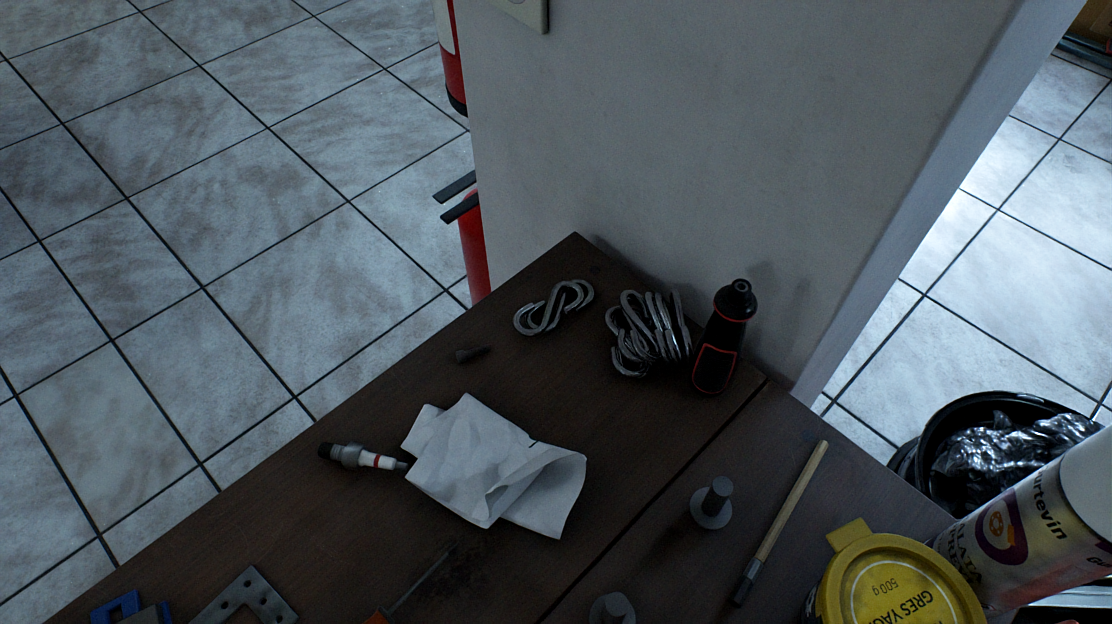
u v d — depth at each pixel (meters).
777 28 0.449
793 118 0.482
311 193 1.744
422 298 1.553
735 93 0.507
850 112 0.446
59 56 2.059
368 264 1.609
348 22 2.210
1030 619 1.012
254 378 1.419
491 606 0.522
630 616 0.506
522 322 0.681
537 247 0.905
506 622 0.516
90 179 1.754
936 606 0.447
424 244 1.650
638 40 0.548
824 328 0.589
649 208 0.671
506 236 0.956
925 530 0.566
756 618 0.522
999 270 1.645
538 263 0.727
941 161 0.475
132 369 1.427
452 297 1.560
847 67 0.429
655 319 0.656
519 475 0.509
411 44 2.145
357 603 0.521
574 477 0.546
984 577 0.467
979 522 0.467
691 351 0.631
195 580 0.528
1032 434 1.132
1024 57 0.464
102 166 1.784
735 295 0.521
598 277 0.718
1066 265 1.659
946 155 0.475
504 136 0.796
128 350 1.452
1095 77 2.120
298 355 1.455
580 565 0.542
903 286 1.608
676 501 0.575
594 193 0.727
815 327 0.595
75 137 1.851
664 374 0.649
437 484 0.560
